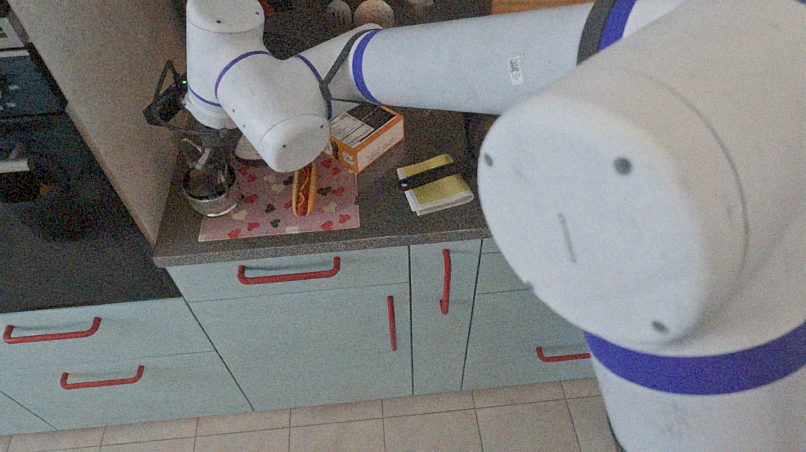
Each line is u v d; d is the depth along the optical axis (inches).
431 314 51.31
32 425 62.41
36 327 46.76
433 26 23.16
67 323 46.73
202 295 45.37
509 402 69.28
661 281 8.64
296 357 55.43
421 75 22.98
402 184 43.28
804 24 9.68
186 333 49.82
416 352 57.08
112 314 46.30
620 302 9.71
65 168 33.69
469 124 48.56
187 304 46.45
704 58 8.96
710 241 7.83
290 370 57.57
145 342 50.38
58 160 33.16
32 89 29.01
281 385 60.20
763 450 11.05
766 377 10.28
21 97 29.31
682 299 8.51
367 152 44.34
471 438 66.51
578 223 9.50
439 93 22.67
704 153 7.92
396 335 53.82
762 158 8.31
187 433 67.75
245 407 63.93
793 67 9.10
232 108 27.96
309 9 51.42
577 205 9.28
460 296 49.32
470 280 47.44
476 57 20.00
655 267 8.59
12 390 55.31
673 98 8.33
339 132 44.59
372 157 45.22
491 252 44.78
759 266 9.17
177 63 48.96
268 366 56.39
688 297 8.41
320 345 53.94
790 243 9.31
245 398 62.00
